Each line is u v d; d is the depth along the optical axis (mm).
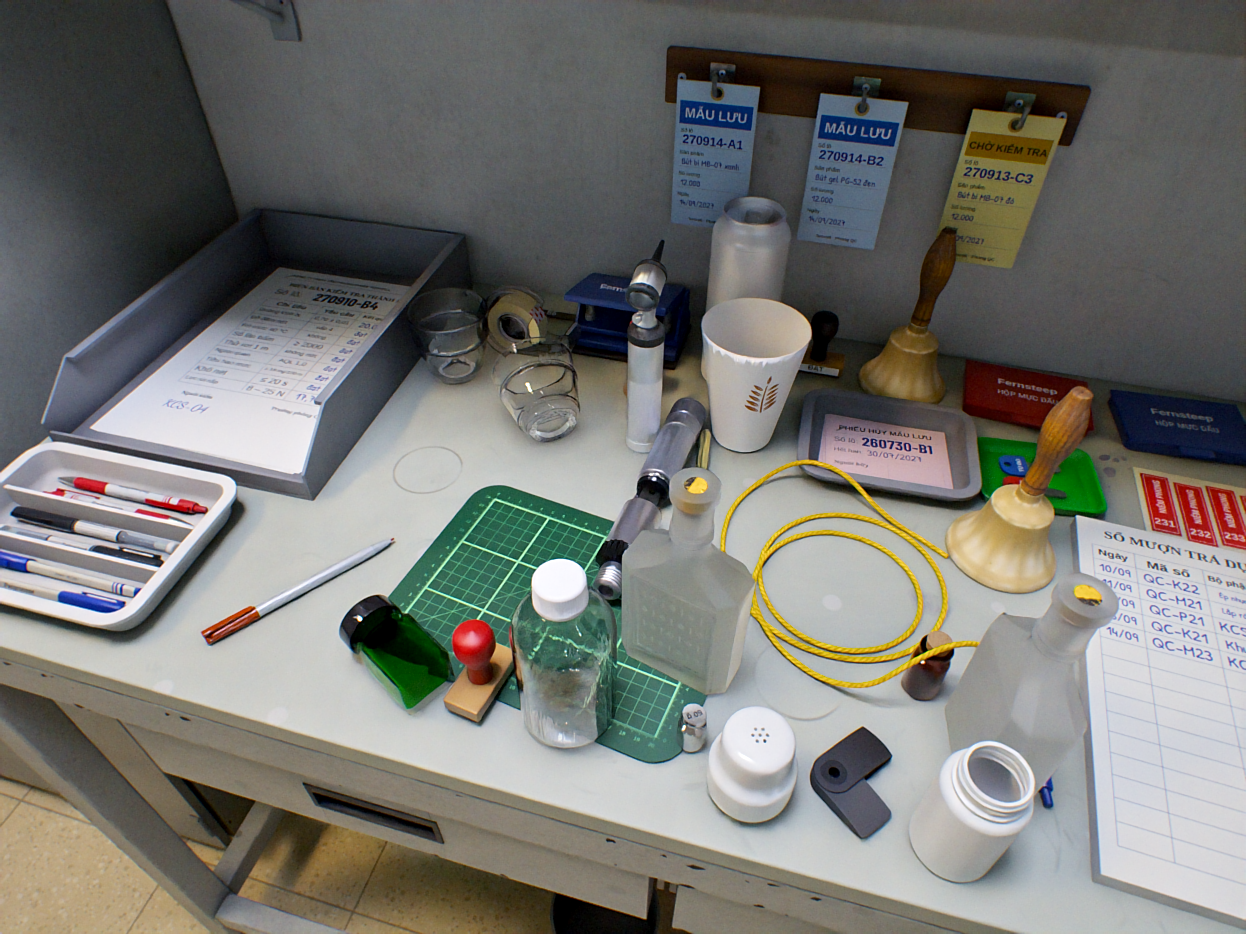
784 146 724
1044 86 624
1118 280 724
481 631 490
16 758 1149
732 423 676
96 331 722
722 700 530
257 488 667
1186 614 567
